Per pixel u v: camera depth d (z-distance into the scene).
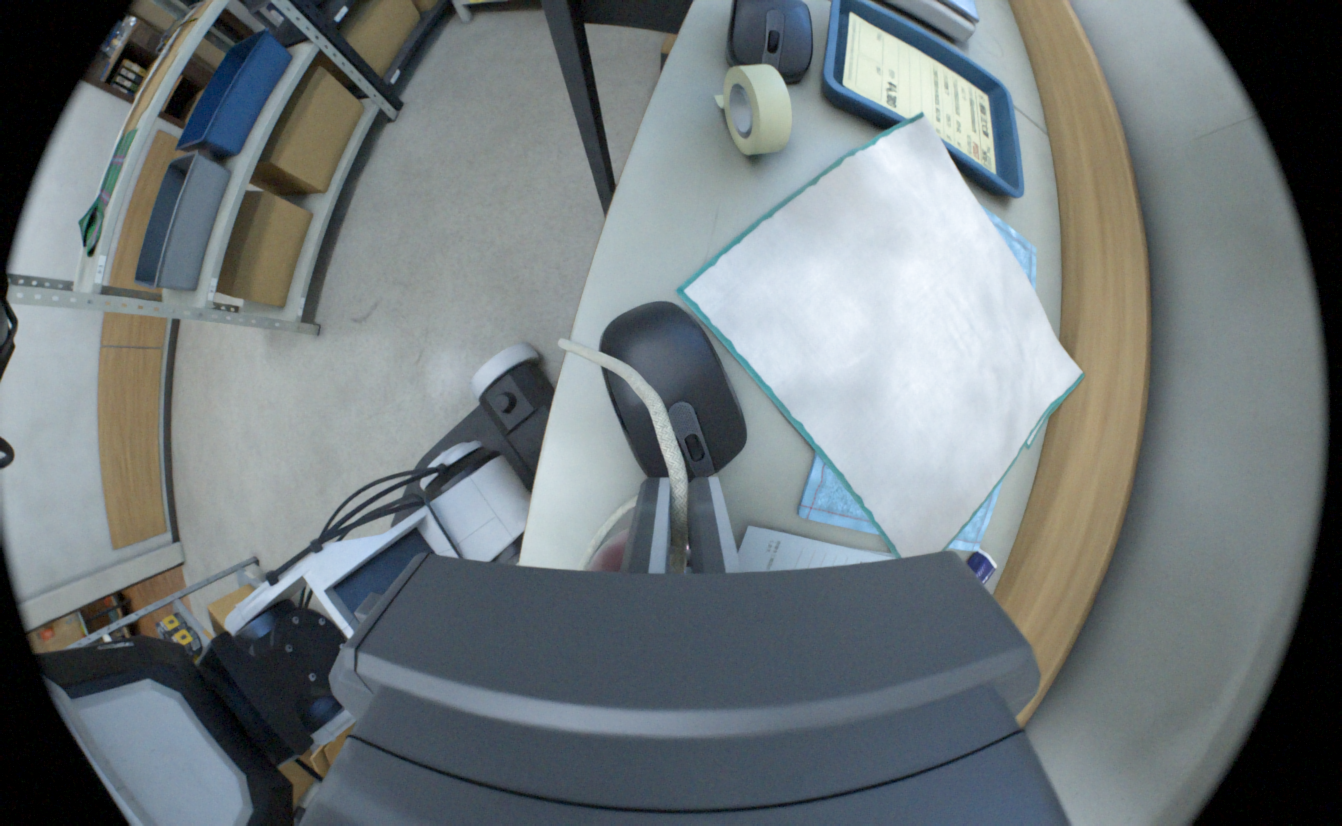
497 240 1.021
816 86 0.199
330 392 1.045
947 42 0.192
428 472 0.426
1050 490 0.203
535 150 0.998
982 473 0.216
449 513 0.418
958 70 0.185
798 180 0.206
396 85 0.952
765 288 0.209
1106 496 0.149
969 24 0.158
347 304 1.023
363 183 0.987
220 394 1.032
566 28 0.308
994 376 0.210
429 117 0.974
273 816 0.083
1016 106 0.197
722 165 0.204
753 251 0.207
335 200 0.888
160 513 0.946
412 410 1.056
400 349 1.040
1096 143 0.141
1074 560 0.162
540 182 1.008
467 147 0.991
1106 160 0.136
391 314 1.031
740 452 0.218
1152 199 0.109
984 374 0.211
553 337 1.047
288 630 0.235
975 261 0.200
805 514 0.217
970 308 0.206
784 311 0.210
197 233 0.463
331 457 1.063
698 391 0.179
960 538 0.222
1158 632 0.081
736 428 0.192
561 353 1.050
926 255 0.202
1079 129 0.156
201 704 0.095
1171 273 0.105
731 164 0.204
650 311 0.184
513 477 0.511
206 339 1.008
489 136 0.989
